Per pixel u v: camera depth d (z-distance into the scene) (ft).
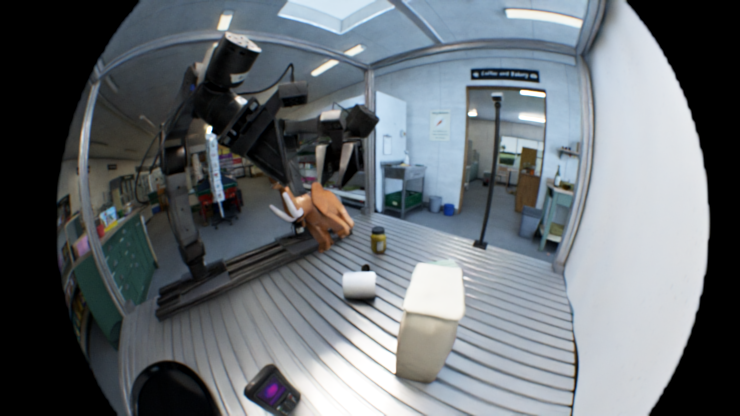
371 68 2.567
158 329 0.679
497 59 6.503
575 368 0.877
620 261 0.549
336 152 1.275
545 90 5.596
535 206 7.910
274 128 0.693
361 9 4.748
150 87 2.787
